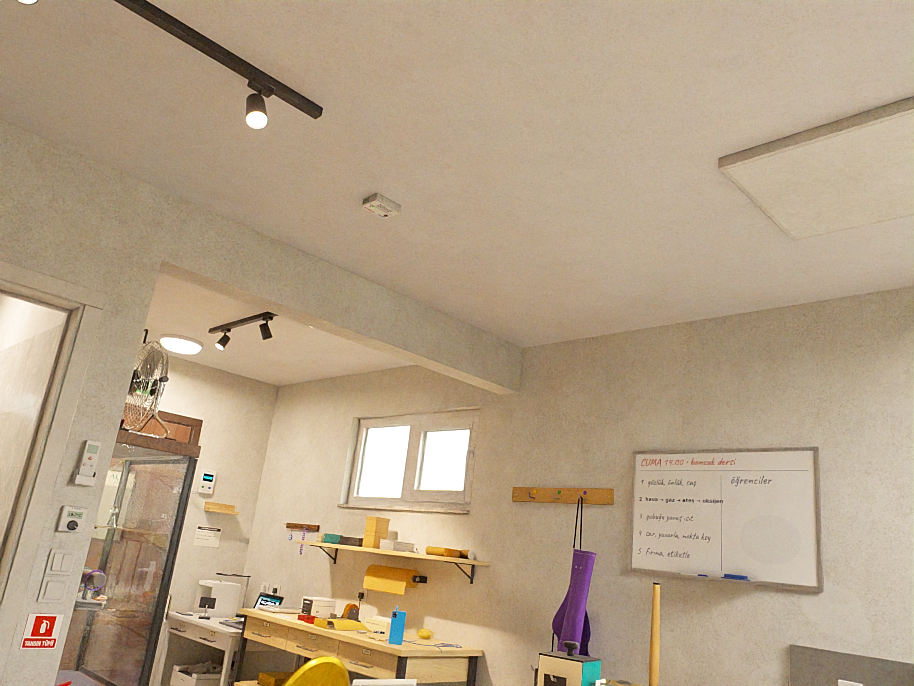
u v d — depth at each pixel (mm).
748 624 3005
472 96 2069
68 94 2294
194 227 2946
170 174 2736
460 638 4056
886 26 1649
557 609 3669
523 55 1880
